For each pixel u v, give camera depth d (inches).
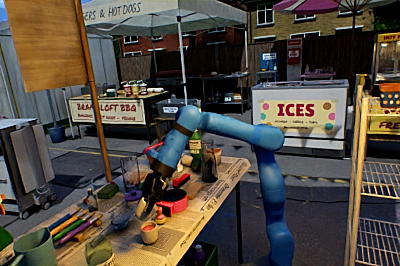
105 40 302.33
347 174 114.74
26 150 97.29
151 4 148.60
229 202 100.98
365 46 213.42
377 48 117.47
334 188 104.45
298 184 109.88
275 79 231.81
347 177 112.17
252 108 141.75
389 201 92.99
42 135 103.62
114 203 49.43
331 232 80.07
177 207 44.43
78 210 45.79
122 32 252.48
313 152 133.78
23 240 32.60
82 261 35.41
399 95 41.53
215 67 274.08
